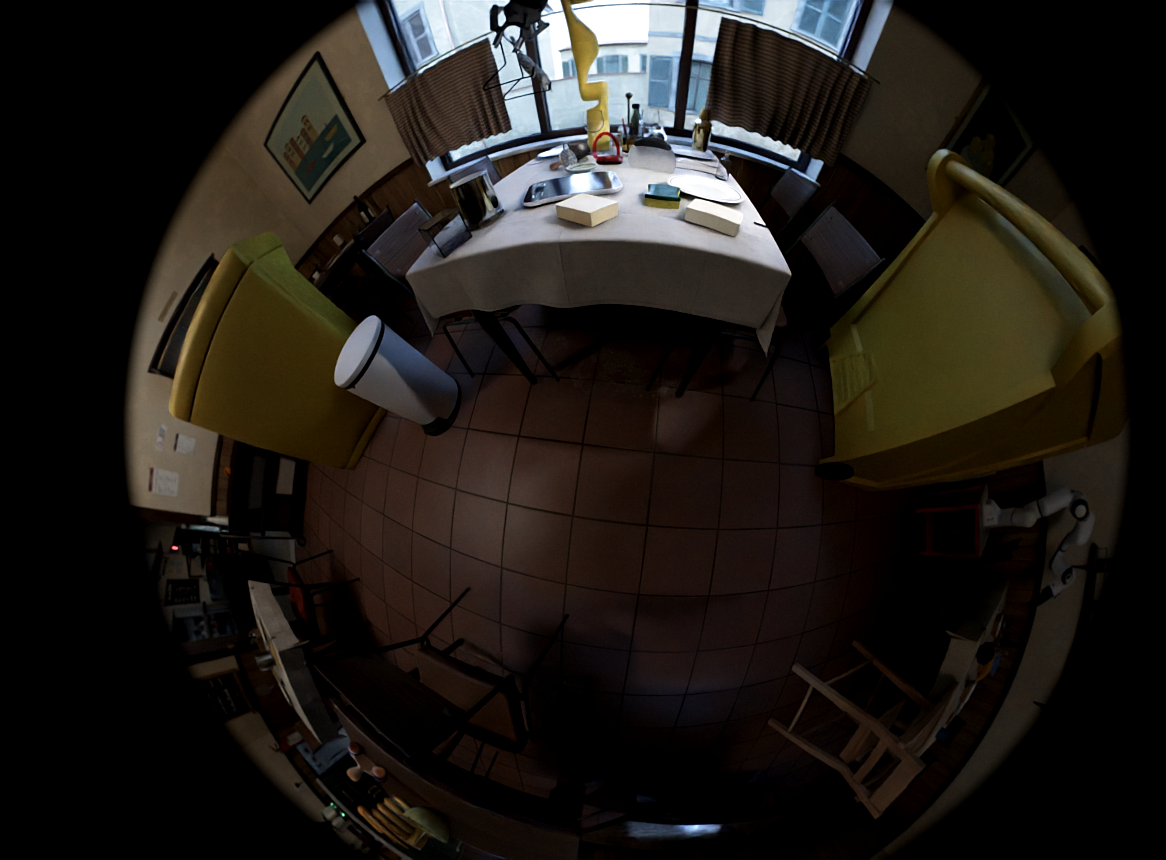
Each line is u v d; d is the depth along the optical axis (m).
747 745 0.460
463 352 1.114
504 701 0.310
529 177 0.439
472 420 1.006
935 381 0.319
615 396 1.036
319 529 0.748
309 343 0.377
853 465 0.732
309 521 0.747
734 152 0.591
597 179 0.363
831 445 0.978
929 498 0.851
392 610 0.688
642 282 0.385
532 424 1.002
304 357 0.376
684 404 1.027
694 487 0.933
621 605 0.799
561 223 0.320
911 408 0.423
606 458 0.964
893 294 0.468
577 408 1.021
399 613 0.691
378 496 0.878
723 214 0.293
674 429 0.997
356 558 0.746
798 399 1.045
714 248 0.298
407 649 0.617
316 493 0.828
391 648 0.246
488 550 0.847
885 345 0.552
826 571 0.801
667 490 0.931
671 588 0.819
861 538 0.832
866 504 0.882
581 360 1.086
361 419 0.849
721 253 0.298
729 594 0.805
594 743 0.524
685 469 0.953
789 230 0.969
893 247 0.515
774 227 0.991
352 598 0.647
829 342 0.969
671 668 0.702
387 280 1.354
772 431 0.997
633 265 0.349
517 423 1.003
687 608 0.792
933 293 0.270
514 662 0.689
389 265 0.420
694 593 0.811
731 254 0.297
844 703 0.271
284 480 0.581
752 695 0.614
